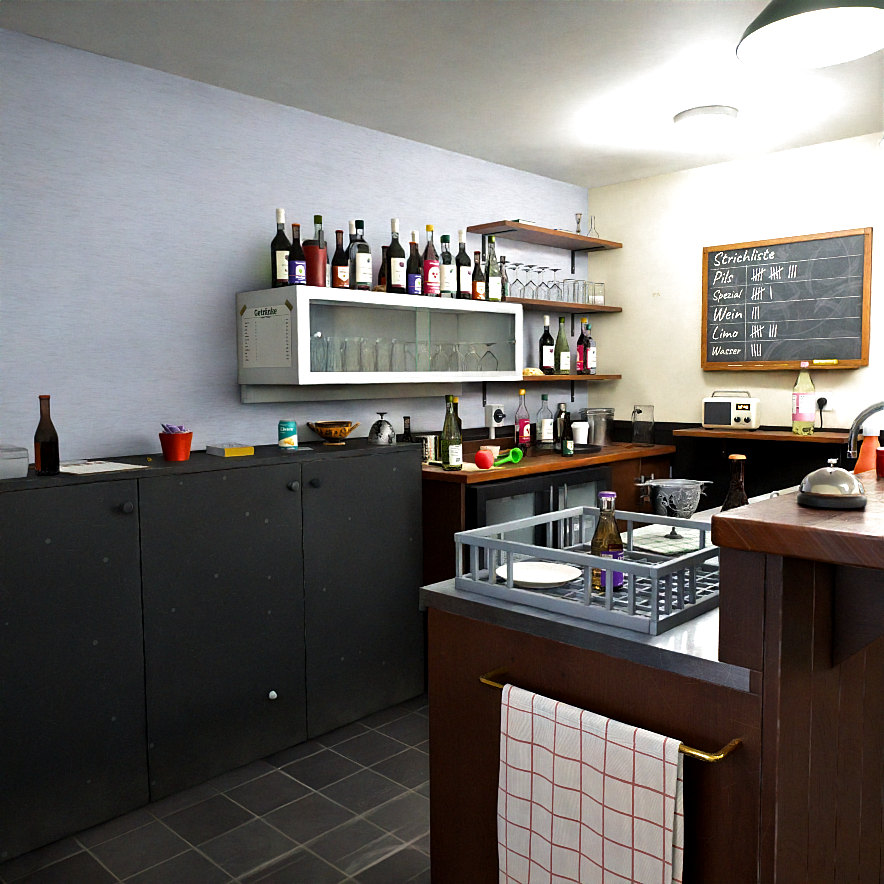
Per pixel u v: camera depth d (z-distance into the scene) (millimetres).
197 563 2532
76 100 2548
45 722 2224
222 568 2595
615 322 4478
